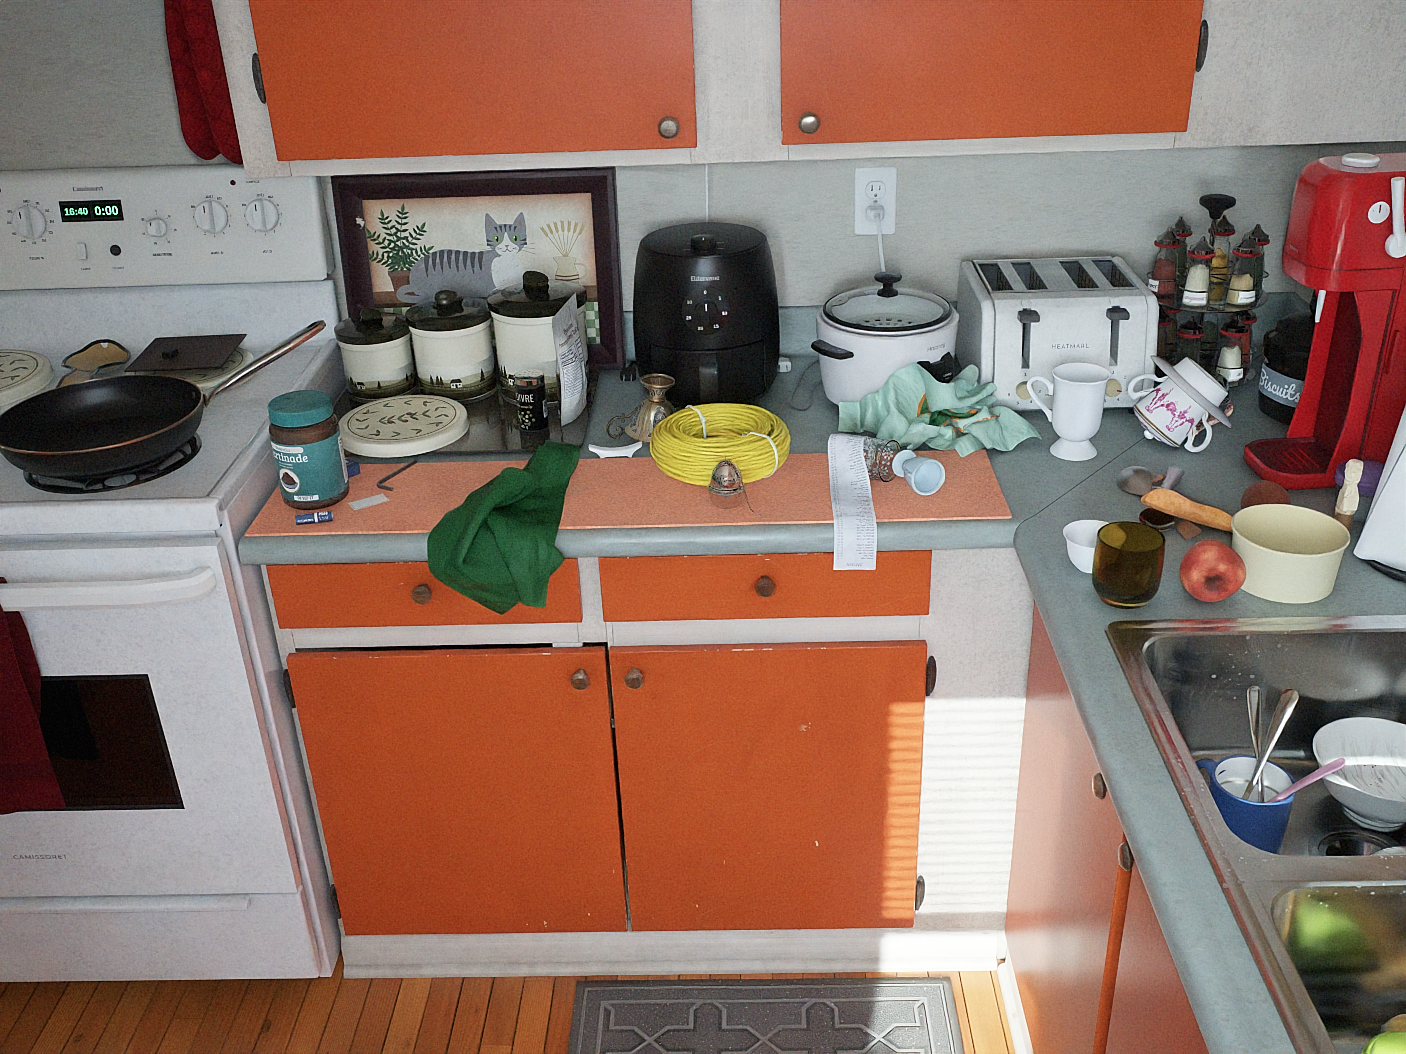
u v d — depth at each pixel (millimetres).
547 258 2288
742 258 2044
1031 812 1914
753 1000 2154
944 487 1881
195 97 1813
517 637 1943
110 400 2014
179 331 2314
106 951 2112
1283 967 1091
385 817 2078
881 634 1930
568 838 2091
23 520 1771
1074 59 1746
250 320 2305
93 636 1833
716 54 1769
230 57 1782
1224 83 1775
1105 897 1517
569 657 1934
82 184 2212
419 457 2043
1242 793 1471
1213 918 1145
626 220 2283
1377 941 1199
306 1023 2152
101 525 1772
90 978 2140
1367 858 1199
